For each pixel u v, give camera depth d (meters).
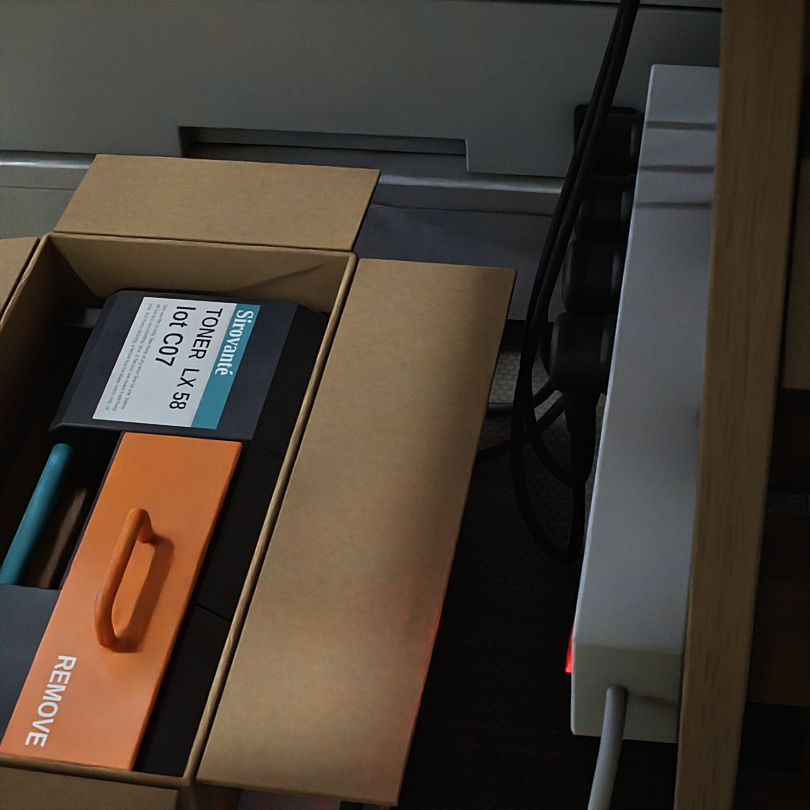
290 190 1.028
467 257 1.140
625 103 1.056
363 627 0.803
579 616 0.729
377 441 0.882
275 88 1.088
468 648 1.017
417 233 1.135
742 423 0.561
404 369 0.916
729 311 0.534
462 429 0.885
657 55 1.032
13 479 0.975
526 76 1.055
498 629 1.026
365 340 0.933
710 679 0.639
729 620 0.618
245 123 1.108
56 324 1.028
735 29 0.474
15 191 1.163
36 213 1.172
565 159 1.088
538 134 1.080
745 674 0.635
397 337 0.933
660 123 0.954
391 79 1.071
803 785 0.737
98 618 0.820
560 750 0.966
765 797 0.734
